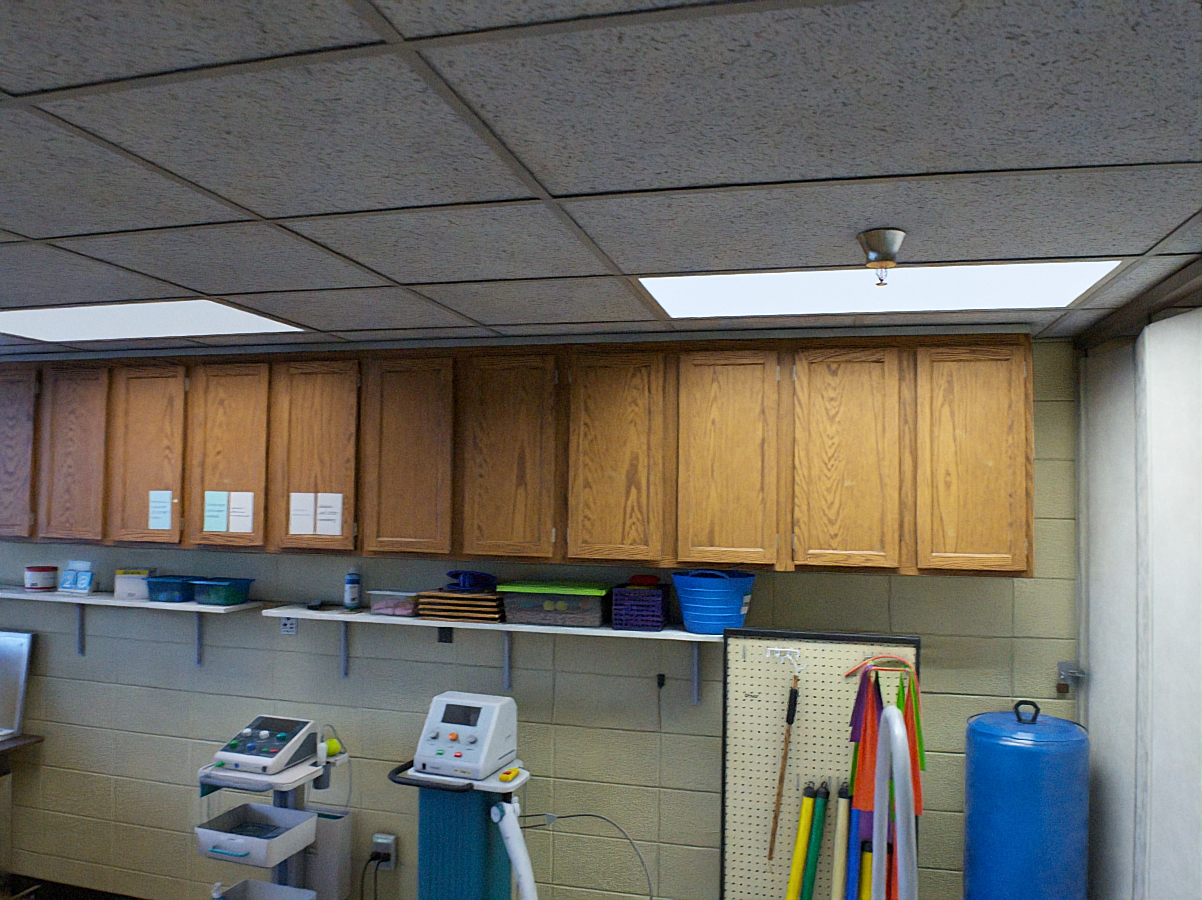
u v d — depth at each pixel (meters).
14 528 3.670
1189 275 2.028
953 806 3.039
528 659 3.434
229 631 3.760
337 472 3.318
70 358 3.671
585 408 3.100
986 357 2.786
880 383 2.867
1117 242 1.886
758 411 2.956
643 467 3.040
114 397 3.600
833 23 1.029
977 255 2.021
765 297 2.506
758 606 3.236
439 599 3.288
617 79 1.186
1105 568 2.805
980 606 3.053
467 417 3.196
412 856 3.509
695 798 3.254
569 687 3.390
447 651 3.516
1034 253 1.992
